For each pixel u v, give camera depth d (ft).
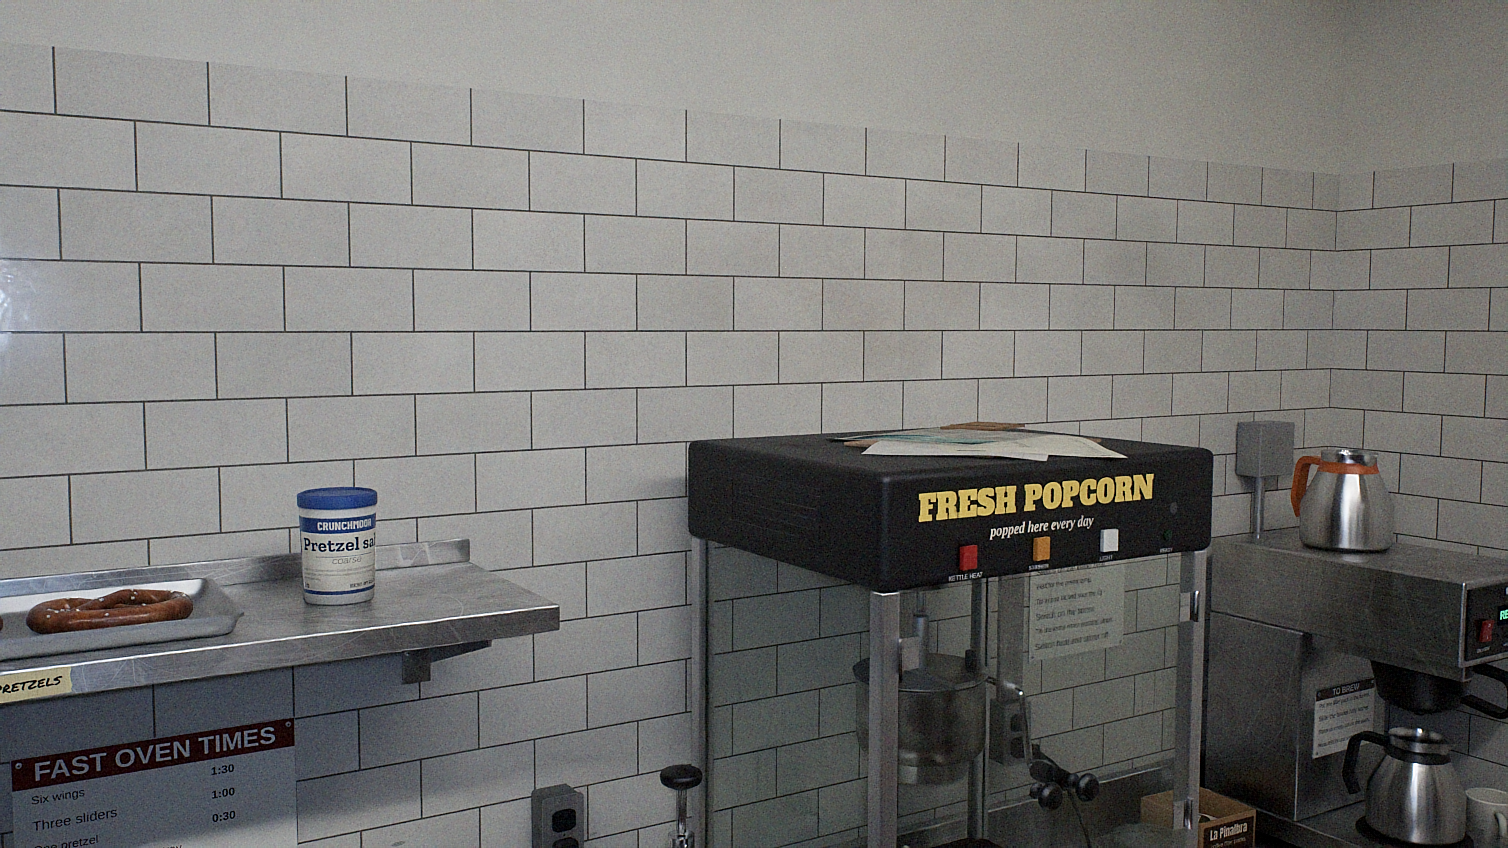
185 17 4.753
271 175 4.947
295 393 5.048
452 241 5.335
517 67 5.430
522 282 5.506
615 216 5.712
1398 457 8.110
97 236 4.651
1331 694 7.329
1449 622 6.451
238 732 5.008
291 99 4.966
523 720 5.645
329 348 5.104
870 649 4.585
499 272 5.450
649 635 5.944
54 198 4.572
